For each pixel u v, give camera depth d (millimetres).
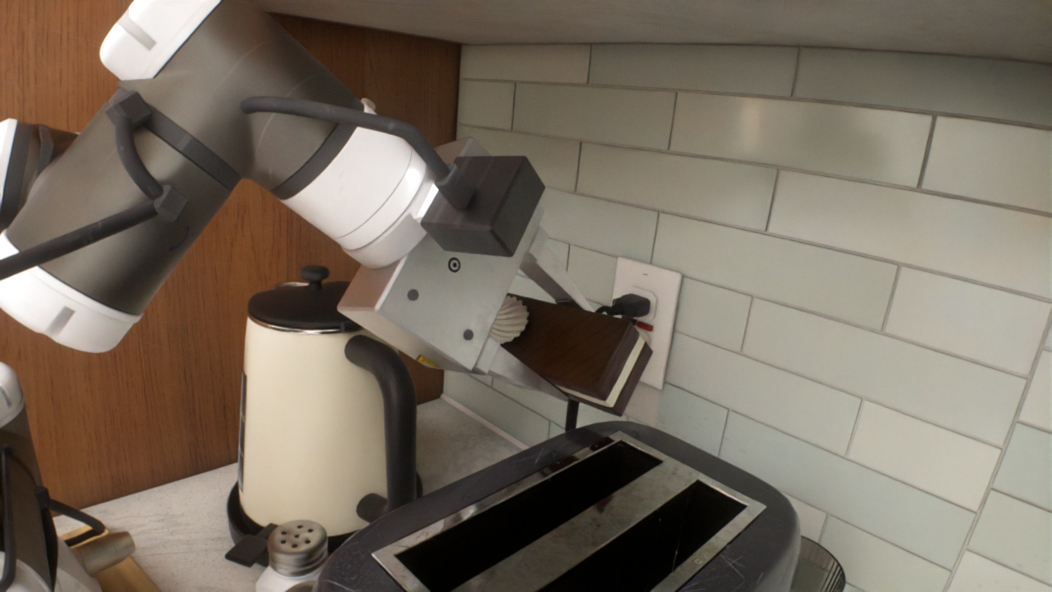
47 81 417
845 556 457
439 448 693
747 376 497
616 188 561
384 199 280
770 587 278
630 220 556
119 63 217
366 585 244
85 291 214
